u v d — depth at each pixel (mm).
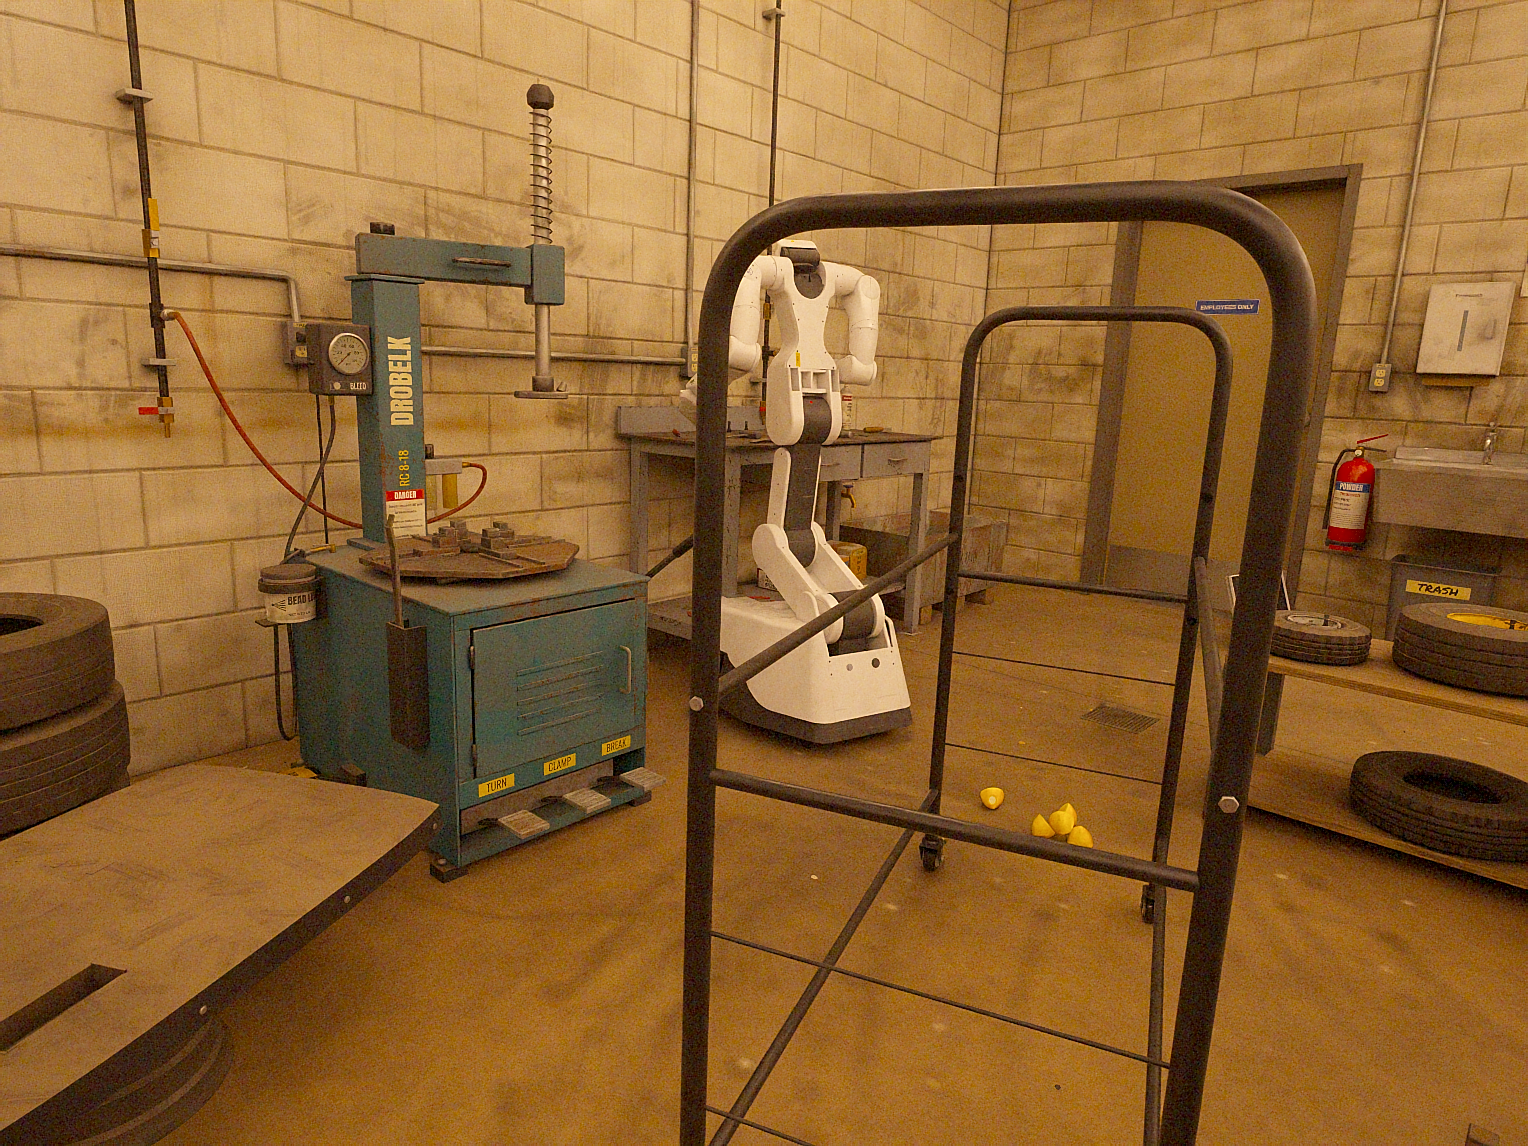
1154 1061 833
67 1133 1301
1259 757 2733
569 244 3257
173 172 2368
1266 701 2797
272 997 1678
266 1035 1584
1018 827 2428
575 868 2148
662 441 3399
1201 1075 810
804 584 2919
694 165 3579
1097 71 4773
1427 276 3978
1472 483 3594
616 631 2288
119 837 1568
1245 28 4311
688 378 3765
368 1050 1559
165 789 1767
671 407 3656
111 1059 1102
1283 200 4429
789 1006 1707
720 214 3750
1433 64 3857
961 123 4881
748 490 4138
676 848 2255
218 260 2474
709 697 941
